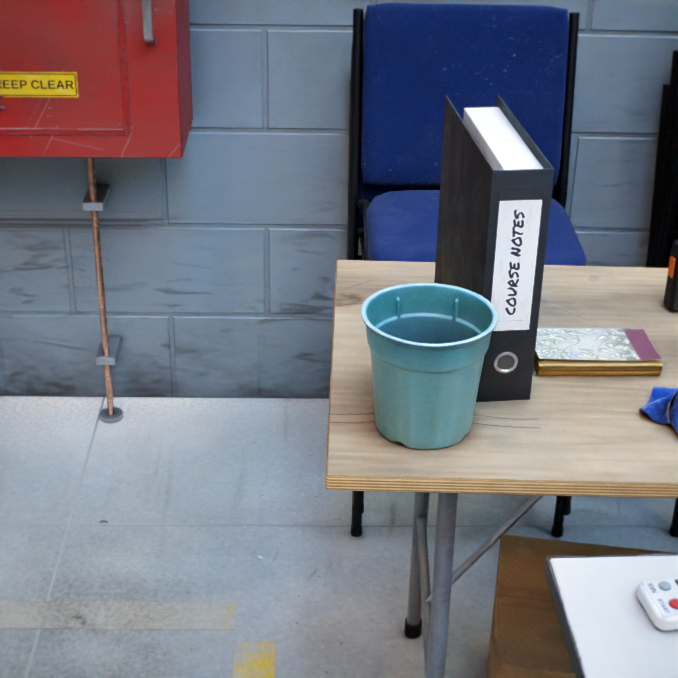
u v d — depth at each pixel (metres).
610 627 1.245
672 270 1.822
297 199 2.765
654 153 2.723
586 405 1.616
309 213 2.781
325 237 2.809
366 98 2.487
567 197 2.774
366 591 2.396
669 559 1.341
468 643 2.273
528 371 1.605
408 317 1.571
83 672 2.190
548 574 1.333
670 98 2.565
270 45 2.596
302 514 2.608
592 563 1.333
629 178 2.751
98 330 2.916
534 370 1.693
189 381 2.986
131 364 2.961
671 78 2.555
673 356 1.733
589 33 2.596
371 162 2.527
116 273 2.845
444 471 1.480
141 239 2.805
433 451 1.517
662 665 1.198
